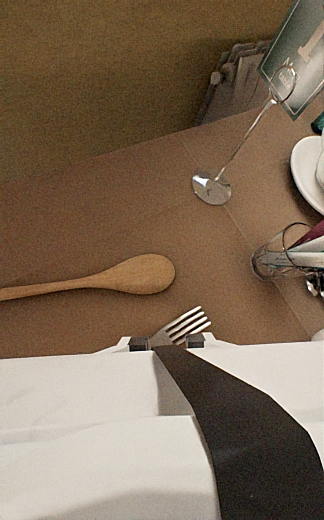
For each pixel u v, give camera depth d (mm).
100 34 397
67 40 380
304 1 155
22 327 209
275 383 53
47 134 503
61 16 352
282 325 285
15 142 480
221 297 273
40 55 378
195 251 280
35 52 371
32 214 240
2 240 225
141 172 291
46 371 65
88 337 222
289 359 65
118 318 234
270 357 67
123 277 236
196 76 590
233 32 541
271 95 197
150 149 305
